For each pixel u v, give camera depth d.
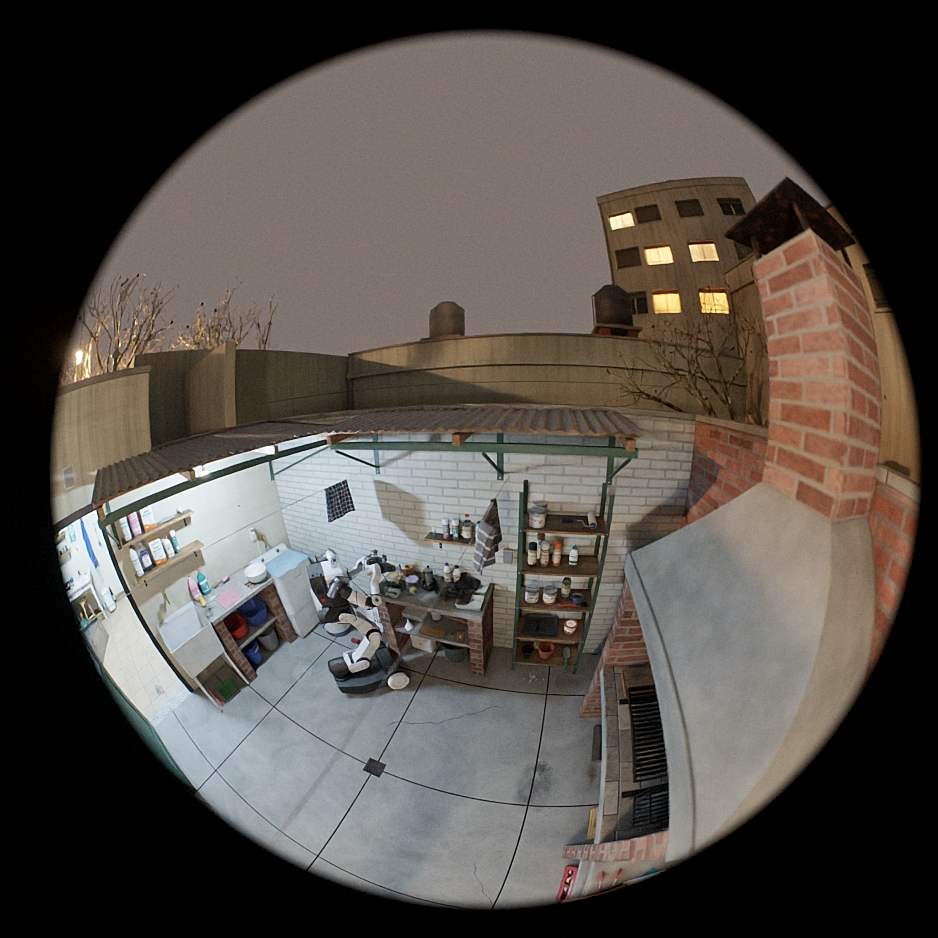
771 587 0.423
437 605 2.112
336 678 1.820
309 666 2.030
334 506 2.046
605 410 1.862
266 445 1.611
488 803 0.922
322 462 2.544
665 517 1.940
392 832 0.559
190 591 1.450
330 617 1.766
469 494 2.258
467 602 2.138
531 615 2.374
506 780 1.129
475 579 2.393
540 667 2.291
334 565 1.790
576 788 0.972
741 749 0.171
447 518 2.290
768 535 0.521
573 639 2.072
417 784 1.054
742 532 0.648
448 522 2.279
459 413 1.958
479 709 1.836
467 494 2.262
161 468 0.824
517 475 2.136
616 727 0.975
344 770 1.027
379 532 2.564
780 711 0.156
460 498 2.283
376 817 0.667
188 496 1.595
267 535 2.649
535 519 1.906
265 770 0.679
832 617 0.176
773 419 0.563
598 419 1.627
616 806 0.470
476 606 2.104
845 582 0.191
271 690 1.559
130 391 0.804
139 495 0.997
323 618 1.742
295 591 2.393
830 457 0.300
